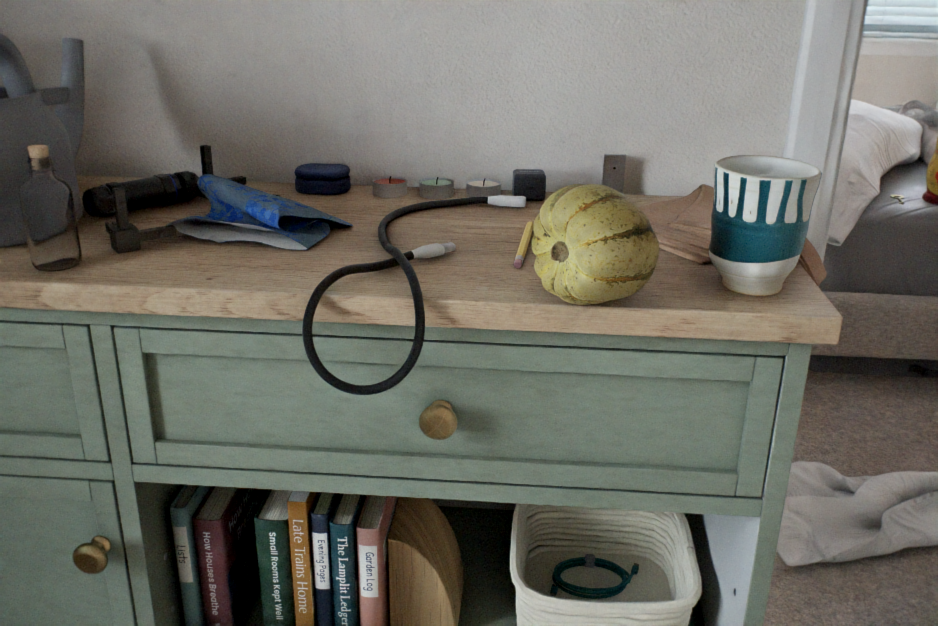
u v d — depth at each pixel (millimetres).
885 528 1679
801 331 684
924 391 2336
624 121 997
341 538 858
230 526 900
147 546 840
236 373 763
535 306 693
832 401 2276
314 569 881
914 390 2340
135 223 874
